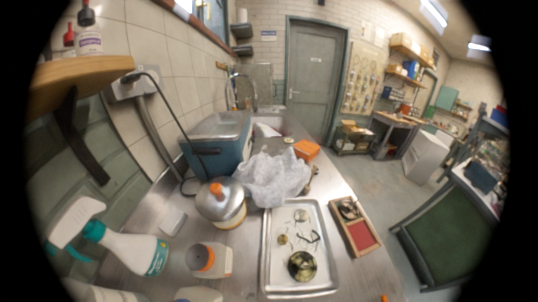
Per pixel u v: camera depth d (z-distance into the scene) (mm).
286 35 1067
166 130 291
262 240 202
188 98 393
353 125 1655
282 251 178
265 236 194
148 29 146
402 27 688
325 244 180
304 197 292
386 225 731
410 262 366
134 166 186
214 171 309
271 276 140
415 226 456
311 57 1296
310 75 1448
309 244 185
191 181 341
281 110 1170
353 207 228
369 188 1162
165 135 287
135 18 98
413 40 742
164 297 81
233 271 148
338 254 161
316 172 361
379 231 707
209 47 495
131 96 141
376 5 622
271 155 468
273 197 237
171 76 282
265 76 1011
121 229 116
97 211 60
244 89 1081
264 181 290
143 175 212
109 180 122
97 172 94
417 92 1266
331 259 149
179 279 118
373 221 807
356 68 1231
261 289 114
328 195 290
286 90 1493
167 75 264
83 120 71
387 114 1362
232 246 189
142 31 133
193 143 252
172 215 210
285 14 914
